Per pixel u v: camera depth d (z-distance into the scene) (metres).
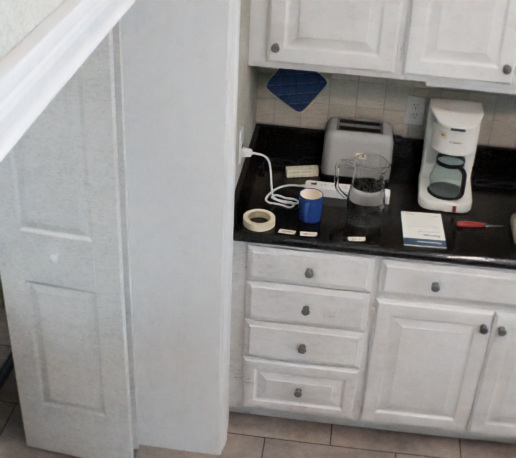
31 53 0.892
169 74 2.474
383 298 2.970
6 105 0.843
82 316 2.828
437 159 3.013
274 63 2.915
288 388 3.217
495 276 2.848
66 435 3.143
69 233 2.673
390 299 2.966
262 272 2.962
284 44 2.856
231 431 3.353
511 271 2.847
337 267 2.910
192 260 2.796
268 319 3.071
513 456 3.277
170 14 2.381
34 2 0.937
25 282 2.805
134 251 2.810
